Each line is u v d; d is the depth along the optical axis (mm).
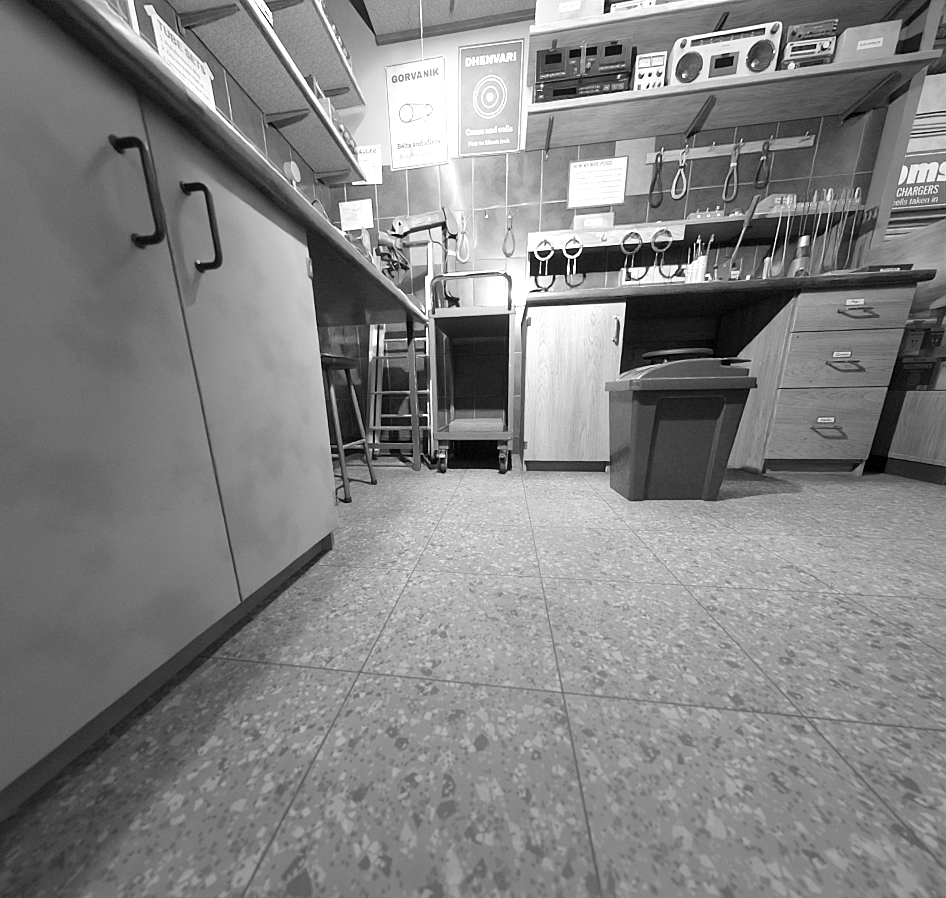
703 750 381
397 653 533
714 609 625
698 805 330
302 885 281
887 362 1411
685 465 1216
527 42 1752
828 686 459
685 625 584
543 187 1896
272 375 628
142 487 406
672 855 295
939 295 1377
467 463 2002
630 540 923
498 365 2162
